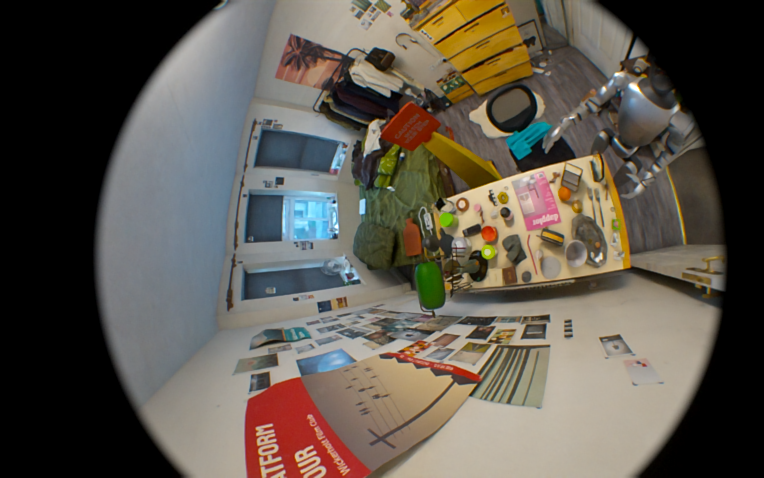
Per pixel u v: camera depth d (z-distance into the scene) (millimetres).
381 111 1764
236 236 1356
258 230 1732
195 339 384
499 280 892
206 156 496
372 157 1753
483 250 907
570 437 93
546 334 489
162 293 203
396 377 459
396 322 1100
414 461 153
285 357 577
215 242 948
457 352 575
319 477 92
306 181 2201
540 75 817
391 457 145
